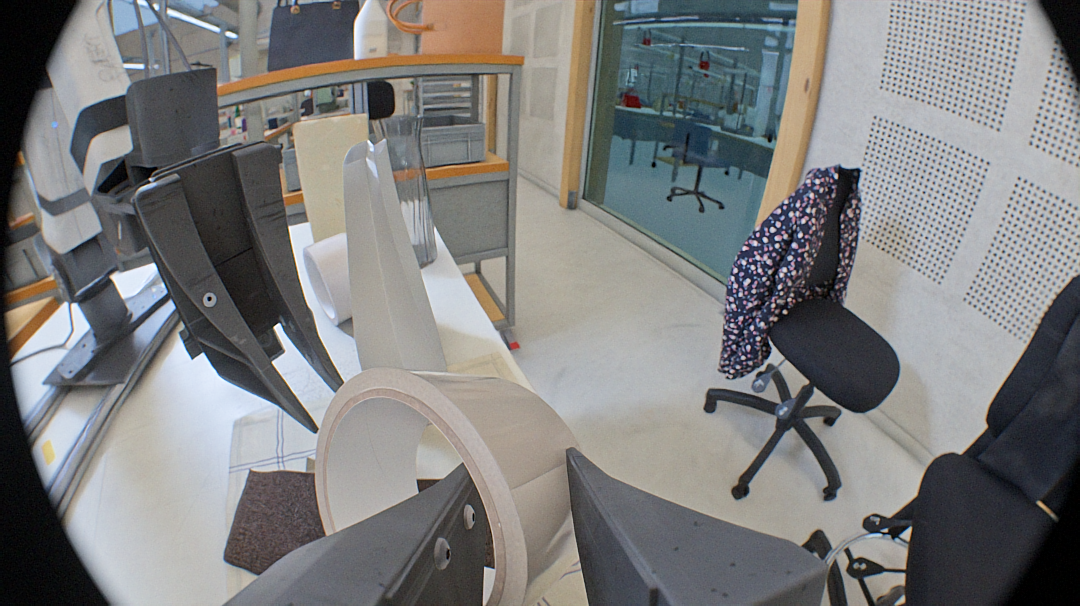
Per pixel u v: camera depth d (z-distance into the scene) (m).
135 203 0.071
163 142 0.104
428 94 2.935
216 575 0.105
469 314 0.390
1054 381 0.166
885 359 0.721
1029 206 0.433
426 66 0.771
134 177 0.110
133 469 0.130
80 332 0.214
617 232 2.520
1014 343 0.516
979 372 0.639
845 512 0.751
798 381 1.312
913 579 0.193
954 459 0.303
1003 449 0.229
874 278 1.037
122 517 0.095
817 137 1.131
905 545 0.406
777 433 0.917
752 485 0.904
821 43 0.927
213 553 0.116
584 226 2.598
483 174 1.017
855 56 0.859
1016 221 0.484
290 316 0.125
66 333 0.200
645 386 1.295
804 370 0.738
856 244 0.856
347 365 0.301
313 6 0.636
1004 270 0.545
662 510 0.051
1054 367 0.168
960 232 0.685
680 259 2.054
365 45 0.704
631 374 1.348
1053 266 0.378
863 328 0.847
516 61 0.879
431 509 0.054
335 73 0.659
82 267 0.151
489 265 2.006
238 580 0.109
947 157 0.672
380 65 0.706
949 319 0.756
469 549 0.062
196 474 0.158
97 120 0.086
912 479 0.781
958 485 0.262
